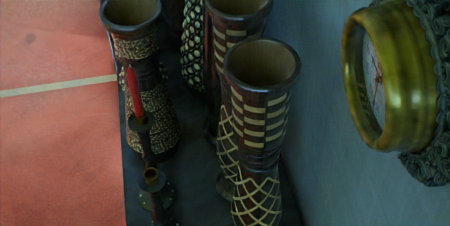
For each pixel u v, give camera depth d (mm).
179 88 1553
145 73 1181
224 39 936
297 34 1131
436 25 482
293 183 1382
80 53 2982
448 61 475
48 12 3222
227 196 1296
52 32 3102
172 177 1356
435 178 534
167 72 1595
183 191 1328
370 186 812
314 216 1199
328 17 902
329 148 1005
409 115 502
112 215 2318
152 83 1210
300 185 1300
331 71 926
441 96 487
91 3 3267
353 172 885
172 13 1572
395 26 506
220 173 1338
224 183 1301
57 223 2297
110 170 2471
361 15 535
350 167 897
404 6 521
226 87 1040
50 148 2559
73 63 2931
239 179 1012
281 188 1328
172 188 1321
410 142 526
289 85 786
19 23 3162
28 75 2880
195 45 1392
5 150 2556
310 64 1059
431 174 546
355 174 876
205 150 1408
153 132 1294
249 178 983
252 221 1064
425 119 503
